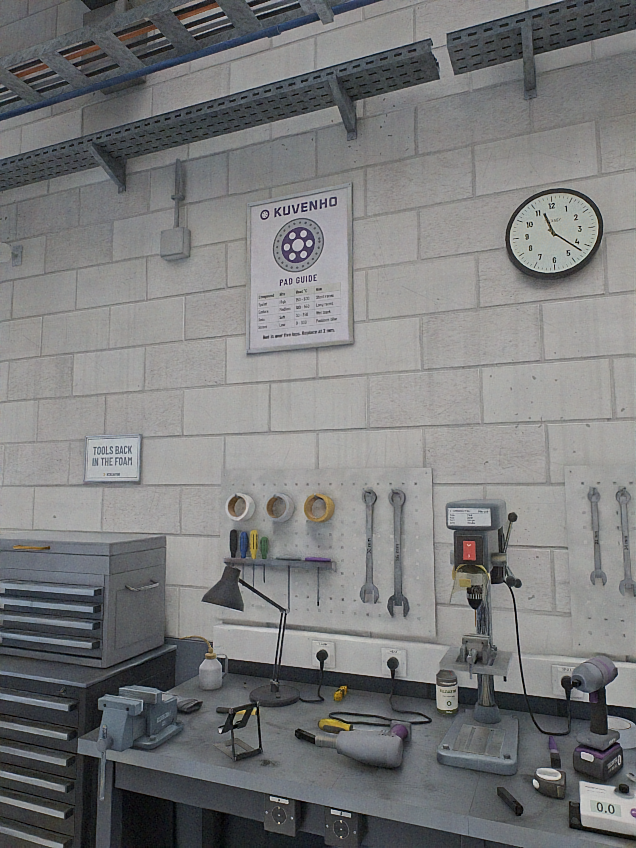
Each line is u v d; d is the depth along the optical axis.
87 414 2.661
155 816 2.135
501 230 2.053
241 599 1.848
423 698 1.997
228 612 2.278
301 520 2.202
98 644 2.010
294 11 2.038
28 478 2.755
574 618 1.832
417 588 2.019
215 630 2.244
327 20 2.006
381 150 2.252
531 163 2.037
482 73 2.133
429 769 1.487
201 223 2.531
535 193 2.026
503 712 1.854
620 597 1.791
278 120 2.388
